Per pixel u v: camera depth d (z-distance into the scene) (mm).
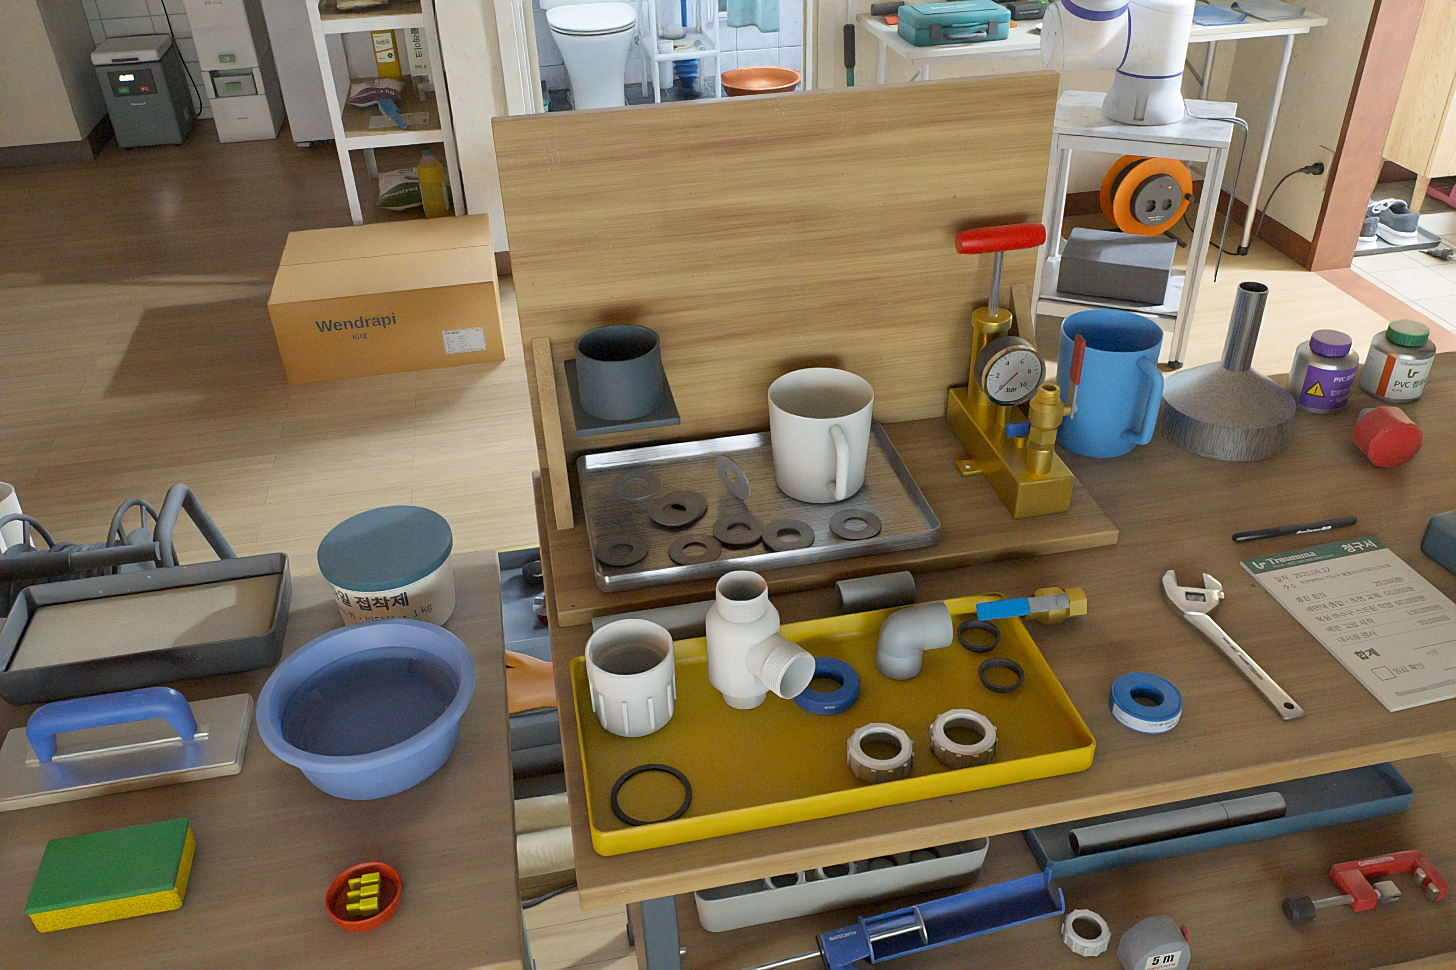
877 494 1237
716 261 1207
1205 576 1122
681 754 963
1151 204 3722
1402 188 4187
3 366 3340
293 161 4789
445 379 3201
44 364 3344
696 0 5243
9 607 1559
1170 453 1323
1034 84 1171
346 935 926
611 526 1202
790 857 883
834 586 1143
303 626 1239
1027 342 1223
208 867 984
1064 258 3147
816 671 1027
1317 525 1190
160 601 1233
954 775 908
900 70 3671
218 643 1147
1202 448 1313
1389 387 1393
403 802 1036
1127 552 1175
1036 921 1400
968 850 1478
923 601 1120
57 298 3722
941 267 1262
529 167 1117
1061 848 1484
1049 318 3406
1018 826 917
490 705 1134
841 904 1412
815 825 902
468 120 3495
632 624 993
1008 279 1286
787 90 5139
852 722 987
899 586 1096
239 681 1172
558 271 1179
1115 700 982
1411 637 1053
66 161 4853
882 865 1470
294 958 910
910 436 1335
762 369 1286
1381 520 1207
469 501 2708
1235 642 1060
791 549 1153
